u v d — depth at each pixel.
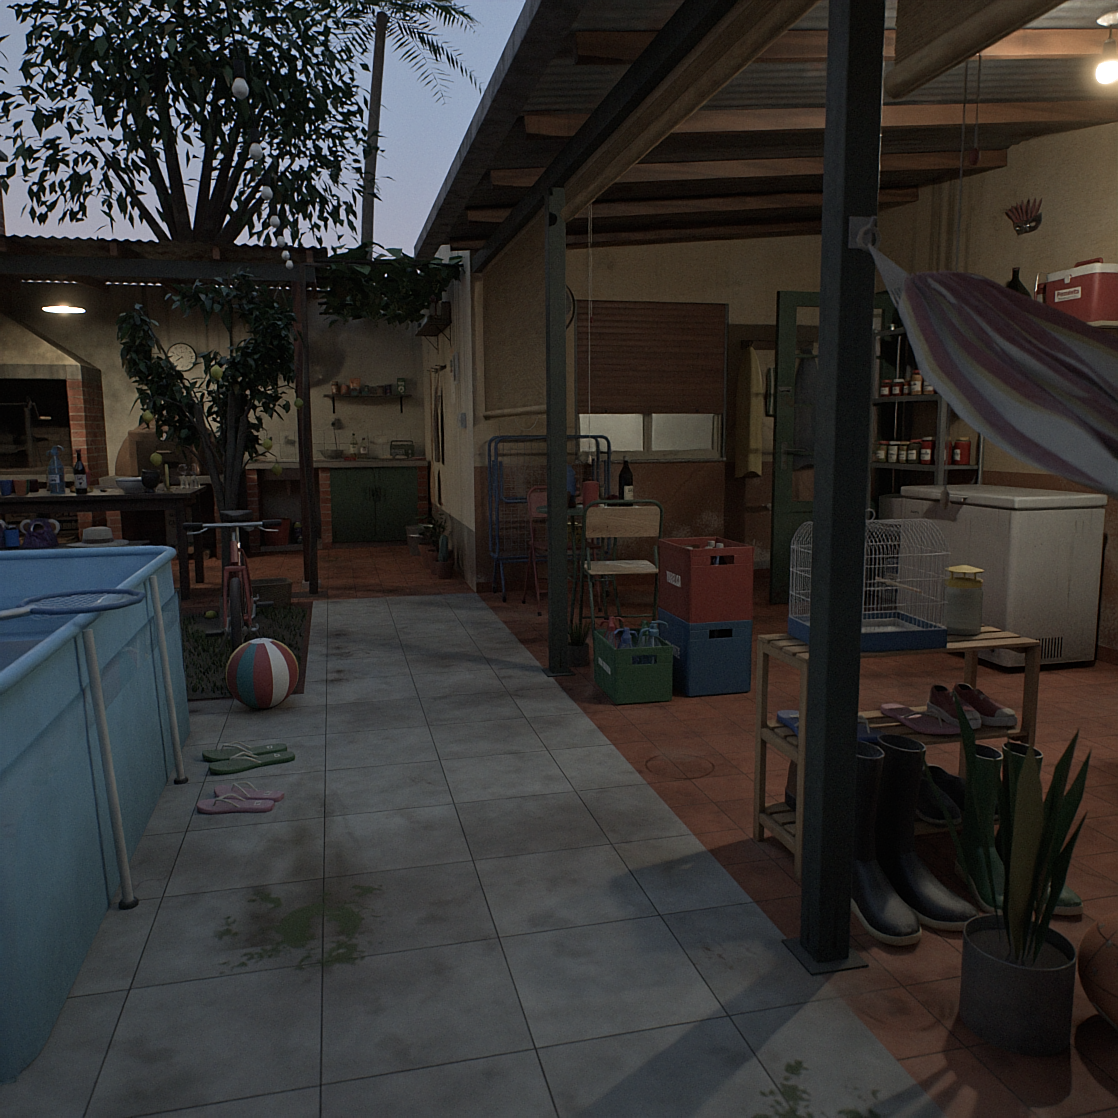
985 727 2.558
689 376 6.865
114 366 9.035
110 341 8.997
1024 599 4.324
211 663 4.679
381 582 7.165
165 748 3.119
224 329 9.230
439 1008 1.882
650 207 5.473
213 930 2.183
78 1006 1.898
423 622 5.662
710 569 3.978
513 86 3.112
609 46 2.942
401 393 9.661
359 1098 1.630
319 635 5.324
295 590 6.834
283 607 6.088
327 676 4.434
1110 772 3.133
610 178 3.409
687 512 6.985
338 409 9.594
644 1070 1.696
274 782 3.100
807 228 6.575
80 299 8.887
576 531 5.857
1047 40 3.309
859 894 2.217
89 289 8.894
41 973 1.786
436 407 7.877
